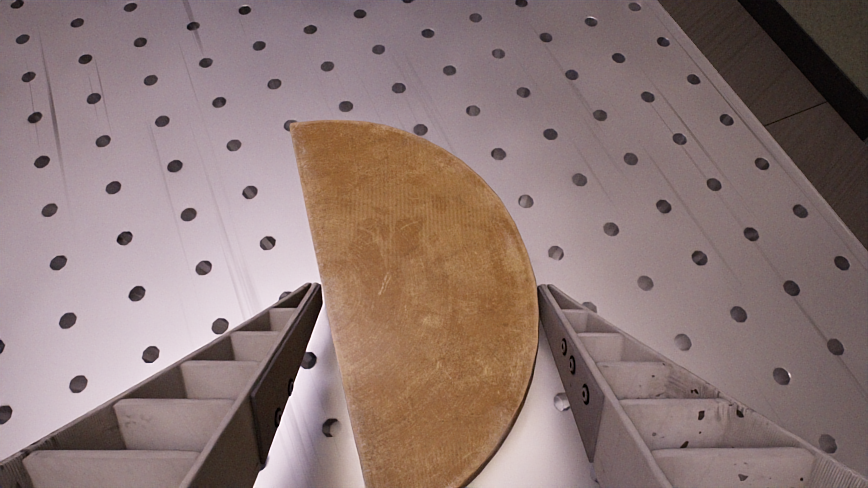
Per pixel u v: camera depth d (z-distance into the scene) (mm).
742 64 1198
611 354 134
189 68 225
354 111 217
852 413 170
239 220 196
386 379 145
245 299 183
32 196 198
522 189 203
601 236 195
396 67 226
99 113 215
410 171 172
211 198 199
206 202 198
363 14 243
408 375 145
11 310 180
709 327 181
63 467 84
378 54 229
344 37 233
